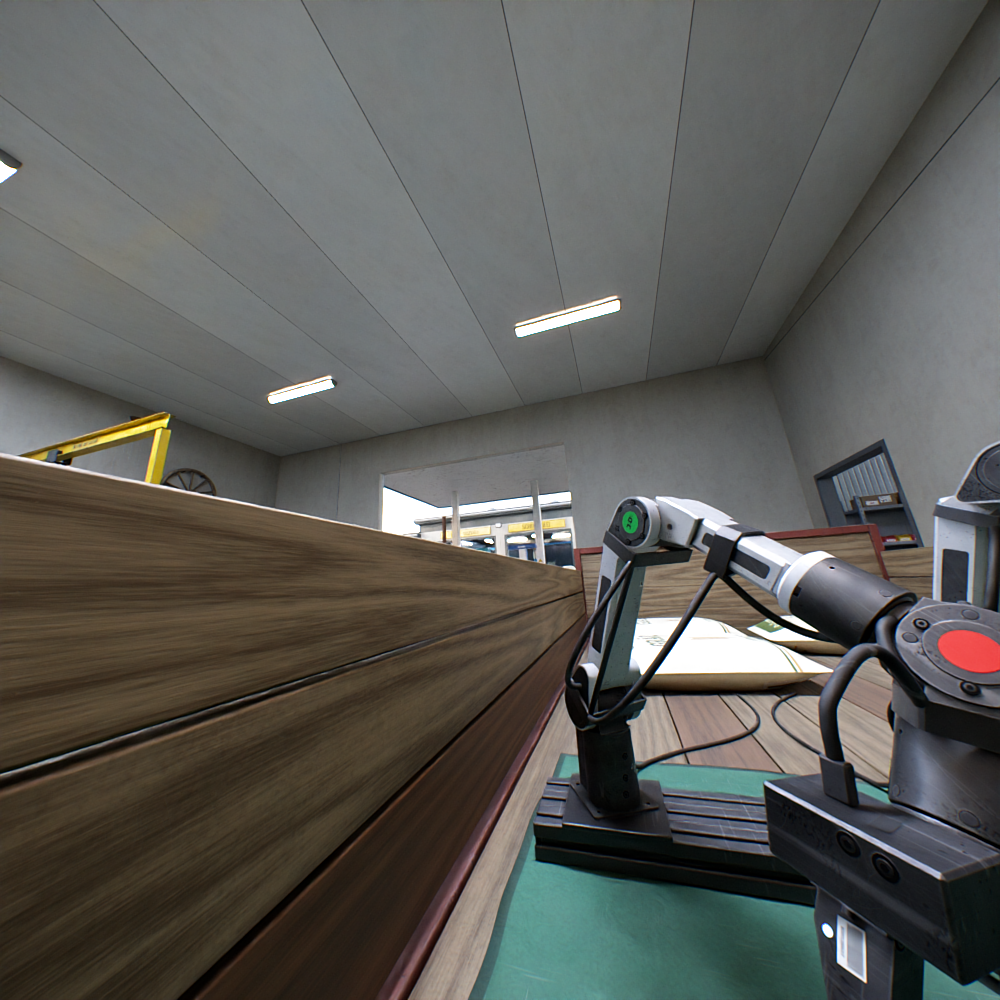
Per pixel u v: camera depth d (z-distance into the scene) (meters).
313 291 3.754
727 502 4.998
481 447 6.475
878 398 3.258
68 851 0.152
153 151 2.521
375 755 0.331
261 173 2.687
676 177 2.868
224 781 0.211
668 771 0.650
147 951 0.170
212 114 2.347
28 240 3.079
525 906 0.394
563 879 0.427
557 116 2.452
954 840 0.153
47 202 2.801
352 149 2.572
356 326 4.279
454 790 0.456
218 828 0.205
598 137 2.581
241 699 0.246
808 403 4.337
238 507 0.242
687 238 3.393
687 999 0.300
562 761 0.708
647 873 0.422
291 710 0.258
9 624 0.145
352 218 3.045
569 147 2.631
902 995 0.178
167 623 0.195
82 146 2.473
